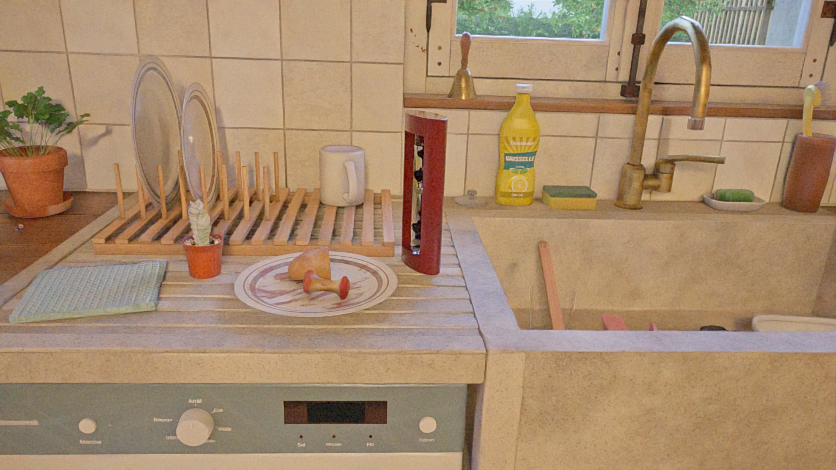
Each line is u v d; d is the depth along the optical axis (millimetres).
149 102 980
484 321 739
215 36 1131
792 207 1243
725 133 1243
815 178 1205
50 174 1050
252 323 717
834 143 1186
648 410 714
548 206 1204
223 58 1149
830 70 1310
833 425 736
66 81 1144
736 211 1230
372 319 738
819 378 710
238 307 755
